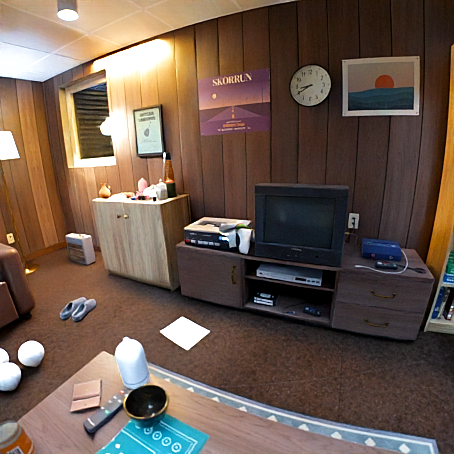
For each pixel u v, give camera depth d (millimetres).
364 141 1582
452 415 887
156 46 1986
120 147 2460
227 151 2008
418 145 1446
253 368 1322
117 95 2297
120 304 1957
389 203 1622
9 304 1533
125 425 613
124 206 2060
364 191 1672
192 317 1790
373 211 1682
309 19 1482
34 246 2891
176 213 2103
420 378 1120
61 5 1241
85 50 2074
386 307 1345
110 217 2174
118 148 2475
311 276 1550
